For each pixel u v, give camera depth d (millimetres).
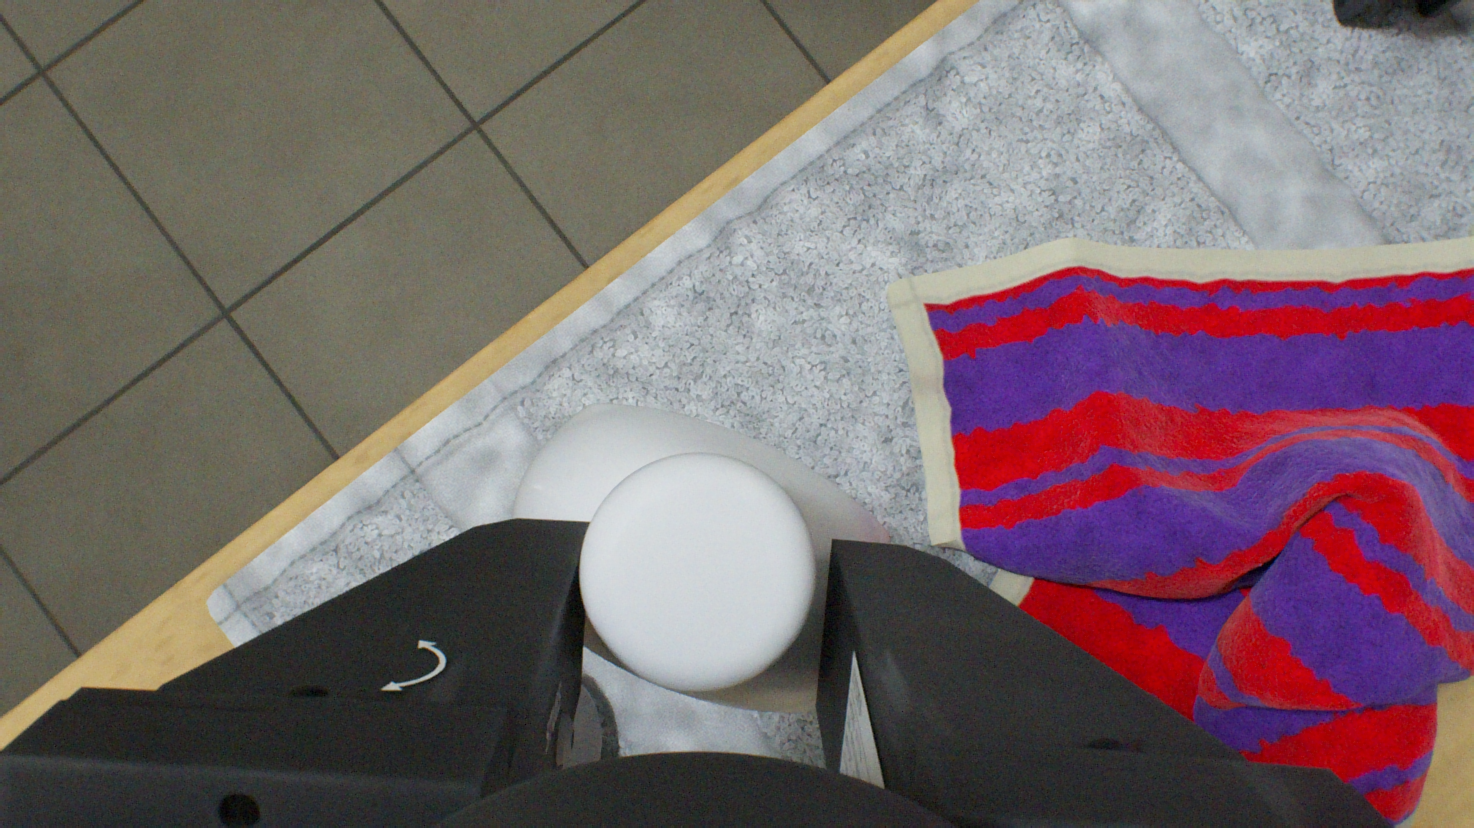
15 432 1192
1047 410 312
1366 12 329
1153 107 326
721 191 326
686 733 311
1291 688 279
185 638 315
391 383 1202
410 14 1232
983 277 319
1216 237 324
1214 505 289
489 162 1221
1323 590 274
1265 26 329
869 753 125
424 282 1210
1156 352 315
